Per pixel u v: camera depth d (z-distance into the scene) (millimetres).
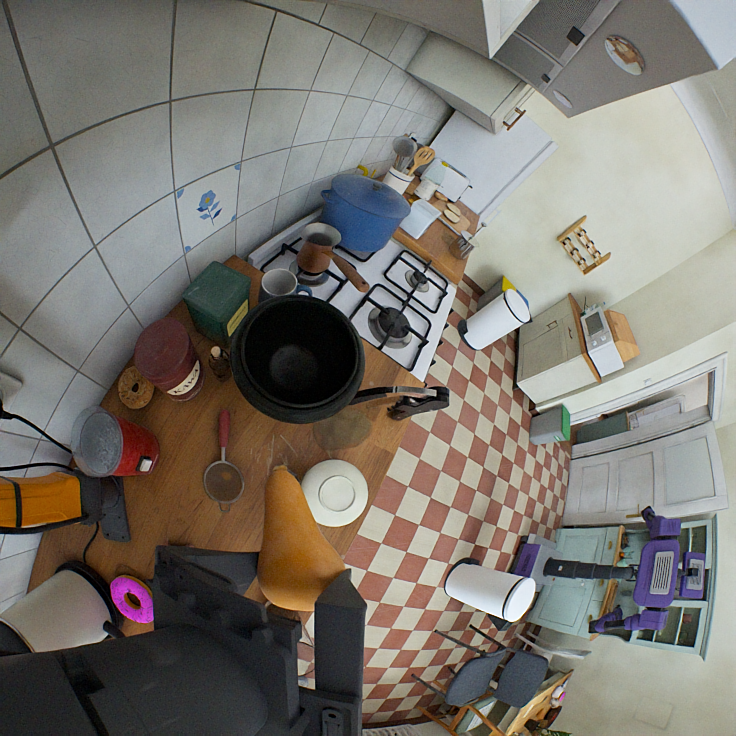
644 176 548
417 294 779
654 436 1355
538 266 1868
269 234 594
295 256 636
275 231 611
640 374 1140
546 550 1418
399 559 1251
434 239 881
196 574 64
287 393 413
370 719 557
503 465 1843
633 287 1301
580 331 1539
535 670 506
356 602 72
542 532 1828
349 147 535
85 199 85
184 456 339
